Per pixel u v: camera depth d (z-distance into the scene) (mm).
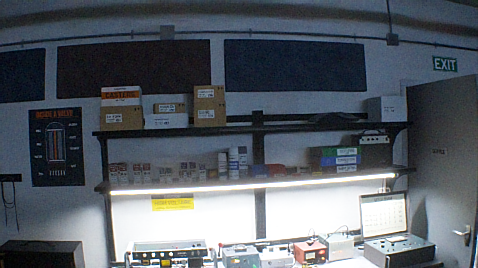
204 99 2466
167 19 2703
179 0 2713
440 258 2490
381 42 2991
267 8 2824
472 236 2111
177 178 2654
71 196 2619
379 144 2684
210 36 2759
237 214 2824
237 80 2743
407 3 3034
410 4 3040
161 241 2394
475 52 3183
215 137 2784
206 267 2562
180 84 2678
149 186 2331
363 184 2989
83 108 2621
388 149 2689
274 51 2783
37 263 2235
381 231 2663
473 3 3078
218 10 2763
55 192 2598
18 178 2534
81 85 2561
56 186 2597
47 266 2240
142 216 2710
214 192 2792
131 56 2615
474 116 2108
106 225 2667
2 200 2524
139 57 2624
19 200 2549
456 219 2316
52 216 2596
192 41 2683
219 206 2801
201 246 2443
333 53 2860
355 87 2897
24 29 2520
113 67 2596
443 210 2493
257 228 2790
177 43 2666
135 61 2621
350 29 2941
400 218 2700
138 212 2705
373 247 2441
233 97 2798
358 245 2879
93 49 2567
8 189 2532
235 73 2739
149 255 2212
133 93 2371
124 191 2328
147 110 2699
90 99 2628
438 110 2550
